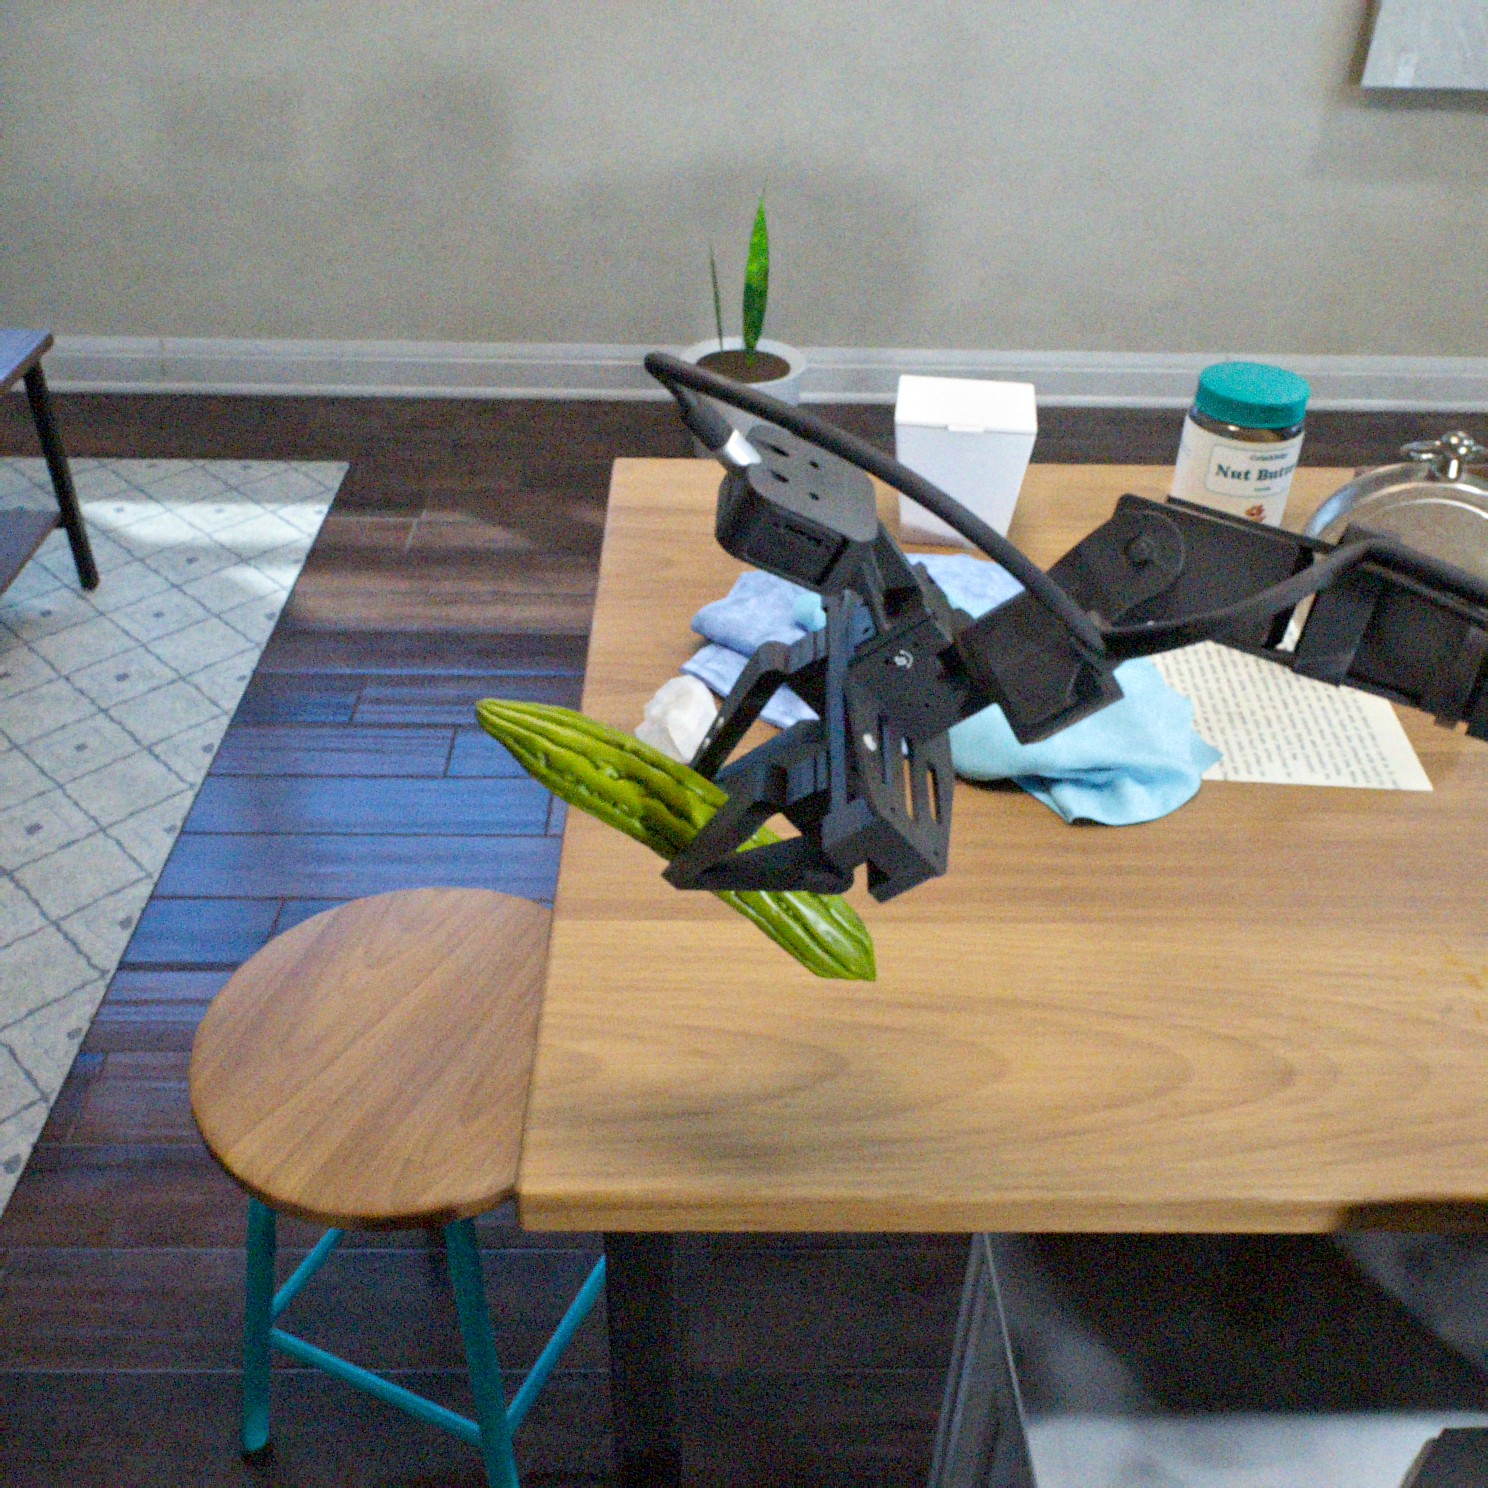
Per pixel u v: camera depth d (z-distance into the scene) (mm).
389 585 2495
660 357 446
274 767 2085
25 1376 1347
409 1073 1055
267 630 2363
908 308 3052
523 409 3085
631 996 704
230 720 2169
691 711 823
